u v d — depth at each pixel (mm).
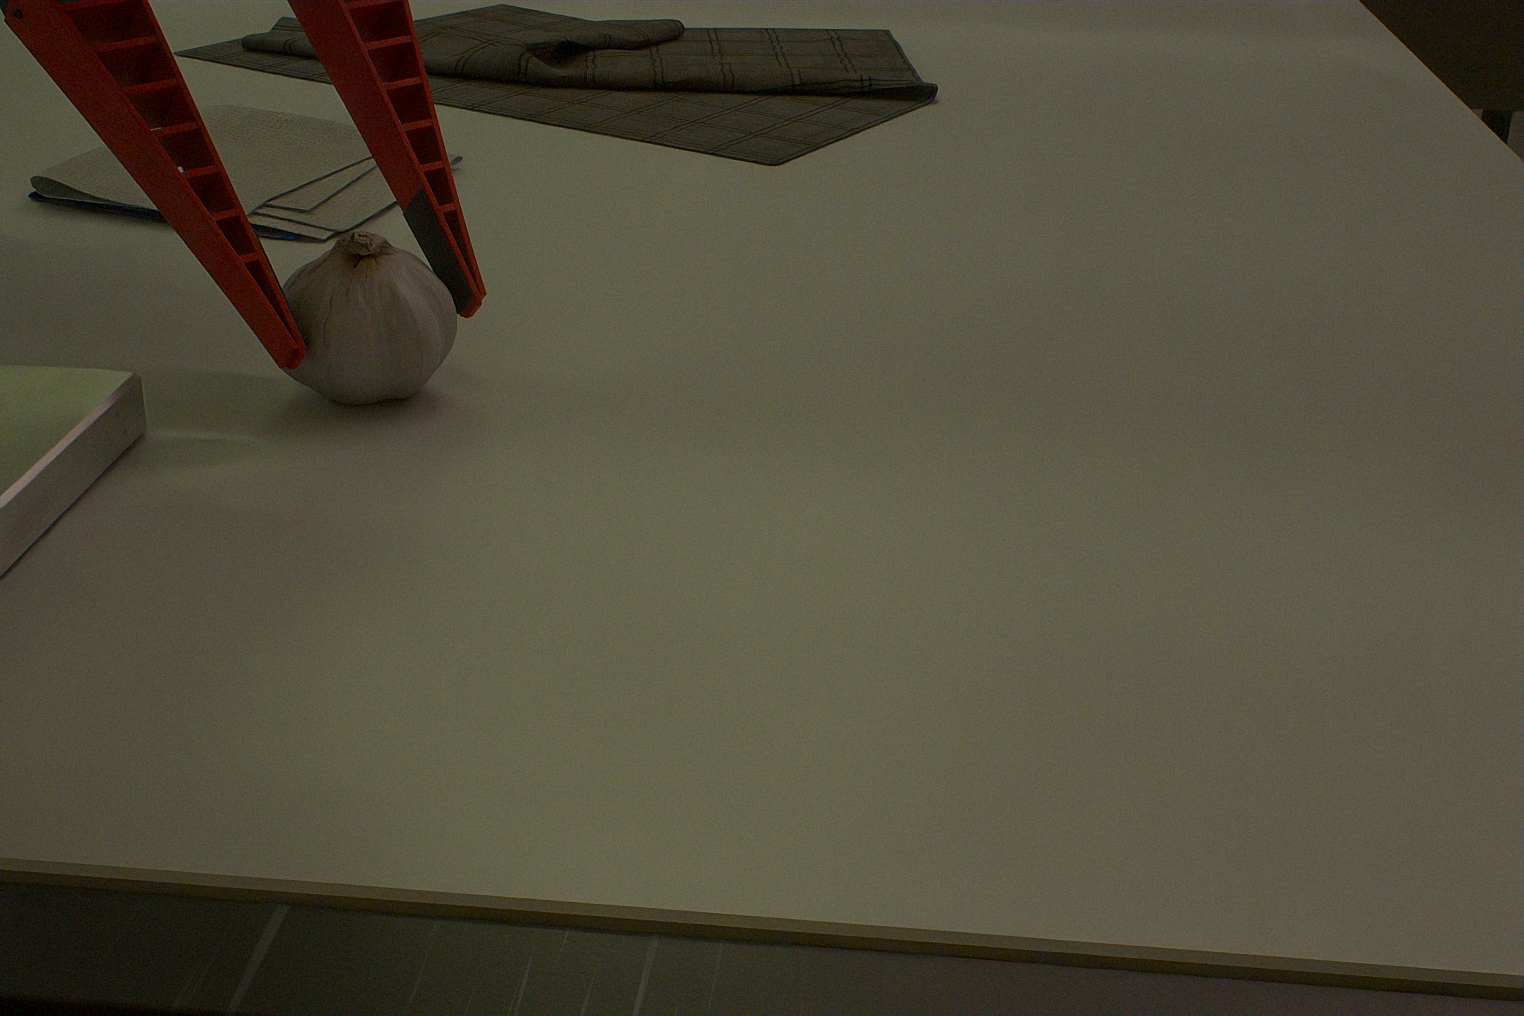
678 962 327
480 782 369
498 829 356
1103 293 644
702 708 396
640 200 731
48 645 413
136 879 342
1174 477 508
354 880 340
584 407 542
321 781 368
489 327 600
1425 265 680
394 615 429
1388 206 747
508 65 889
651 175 763
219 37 979
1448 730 395
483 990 319
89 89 514
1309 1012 319
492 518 475
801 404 548
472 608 433
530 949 329
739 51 972
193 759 374
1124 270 667
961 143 820
